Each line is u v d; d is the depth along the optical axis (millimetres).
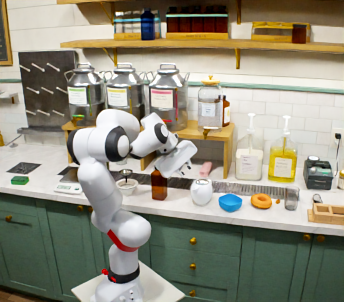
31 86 2409
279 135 2084
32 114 2488
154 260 1905
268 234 1665
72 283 2163
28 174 2124
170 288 1504
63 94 2362
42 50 2333
